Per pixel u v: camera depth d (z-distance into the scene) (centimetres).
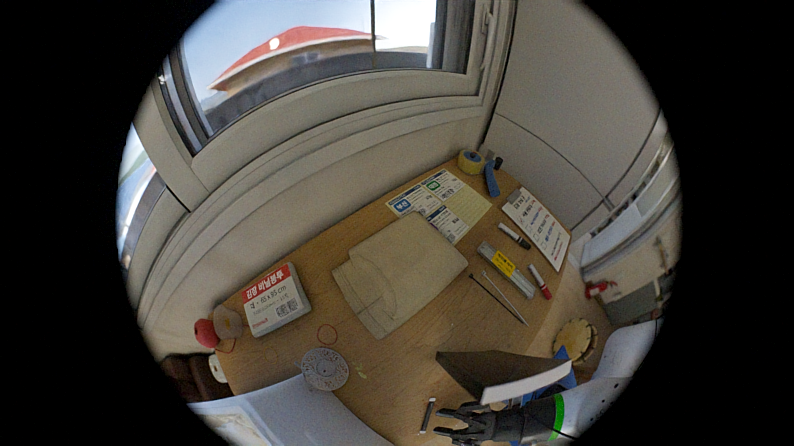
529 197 49.2
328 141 27.2
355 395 18.3
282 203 28.6
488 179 48.7
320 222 40.4
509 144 56.4
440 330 27.5
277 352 21.2
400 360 23.8
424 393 19.0
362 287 31.5
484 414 10.2
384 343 26.0
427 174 53.9
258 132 17.5
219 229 18.3
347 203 42.9
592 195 31.5
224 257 22.4
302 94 18.7
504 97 44.8
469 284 33.1
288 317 25.0
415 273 32.7
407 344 25.9
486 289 31.9
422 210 44.8
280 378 17.2
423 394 18.9
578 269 95.8
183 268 11.6
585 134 24.8
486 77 38.3
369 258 35.1
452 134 51.9
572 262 101.6
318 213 37.9
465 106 44.5
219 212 17.7
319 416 9.3
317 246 38.1
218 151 13.3
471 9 15.6
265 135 18.8
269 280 28.9
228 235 21.4
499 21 17.4
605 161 21.4
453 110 41.2
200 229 14.9
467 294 31.8
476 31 22.1
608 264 57.5
